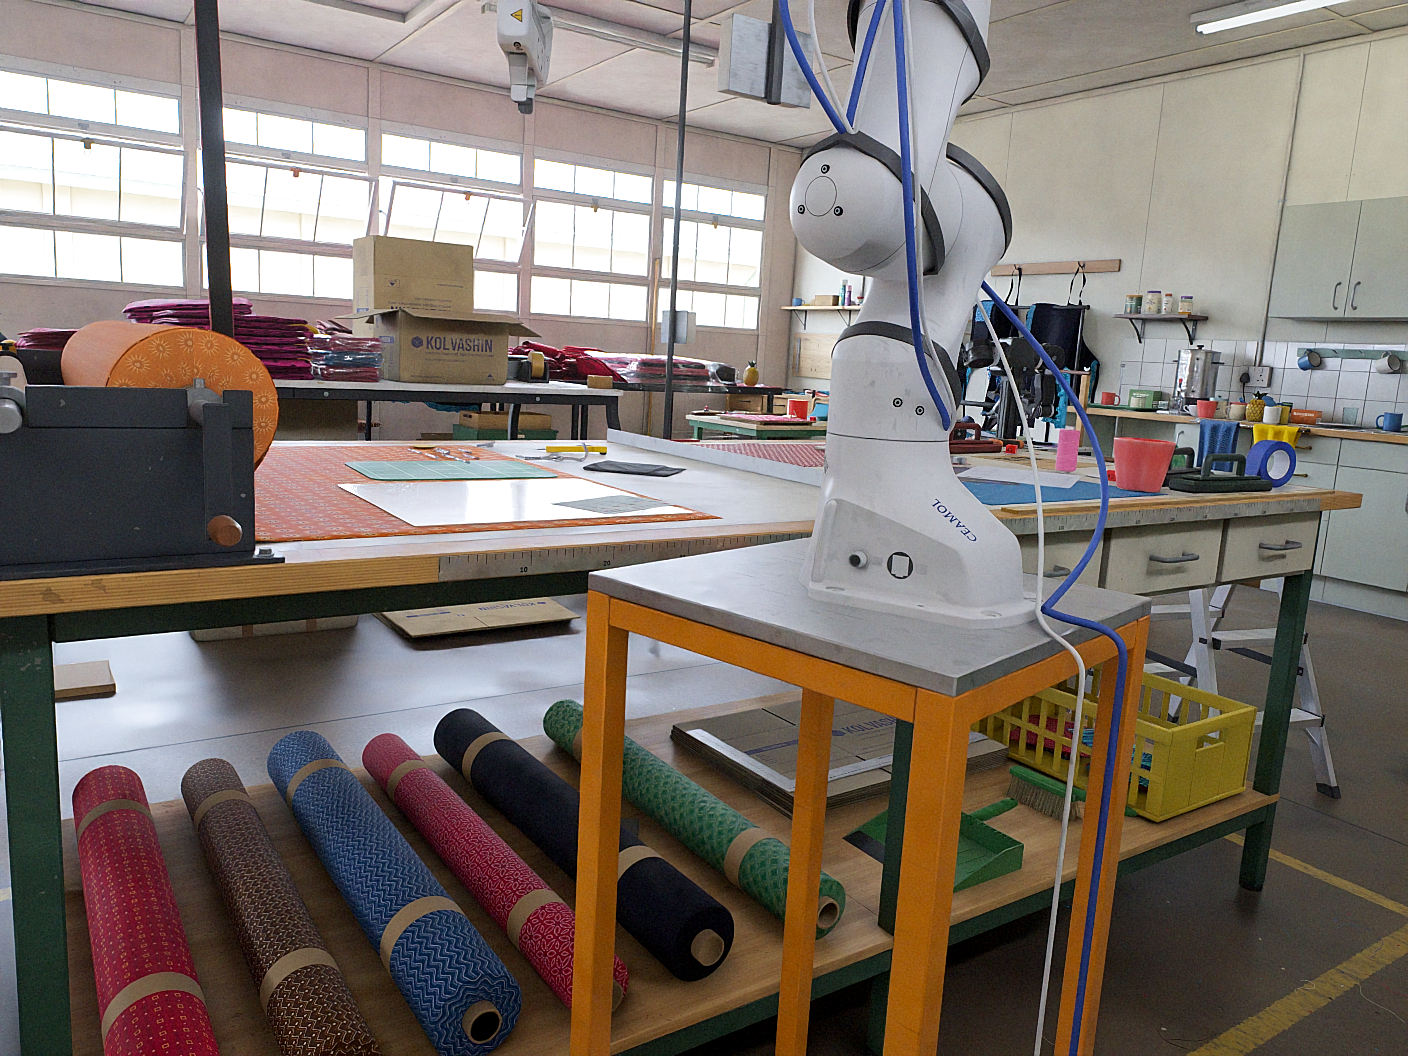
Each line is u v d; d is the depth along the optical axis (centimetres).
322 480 147.5
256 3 606.5
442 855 169.9
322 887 164.9
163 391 90.0
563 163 814.5
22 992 92.9
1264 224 599.5
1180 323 645.2
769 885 160.4
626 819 189.9
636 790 193.9
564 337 839.8
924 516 85.8
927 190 82.0
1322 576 534.4
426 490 142.3
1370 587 515.6
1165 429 656.9
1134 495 185.9
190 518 92.9
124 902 138.6
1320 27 544.6
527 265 810.0
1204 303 631.7
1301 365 577.2
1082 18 551.6
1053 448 475.3
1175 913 216.0
